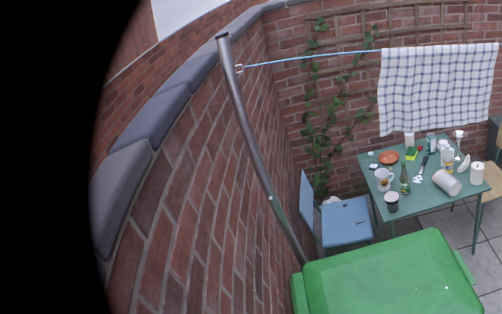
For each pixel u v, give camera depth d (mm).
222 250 737
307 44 1941
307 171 2596
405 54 979
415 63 1011
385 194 1818
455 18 2235
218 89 884
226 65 740
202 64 707
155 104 511
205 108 762
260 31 1604
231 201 896
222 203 812
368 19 2002
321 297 1093
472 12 2248
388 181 1964
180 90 564
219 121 877
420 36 2237
